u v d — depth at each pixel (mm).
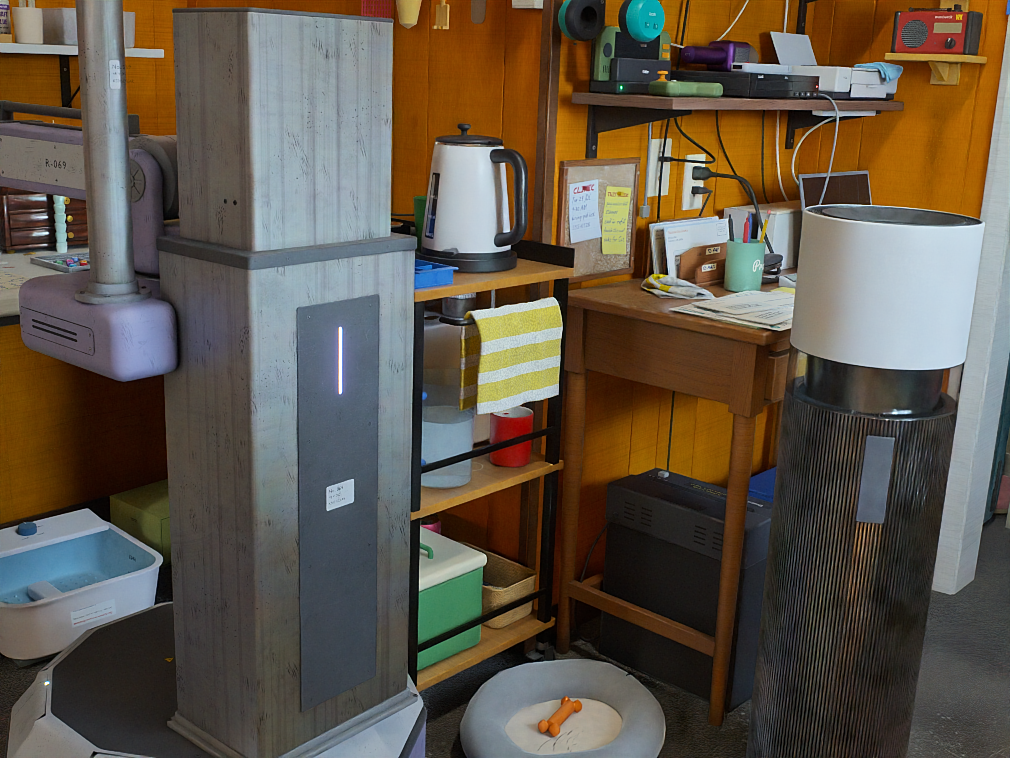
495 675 2048
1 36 2259
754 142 2572
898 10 2516
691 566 2125
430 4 2197
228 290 1316
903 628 1630
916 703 2178
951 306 1510
